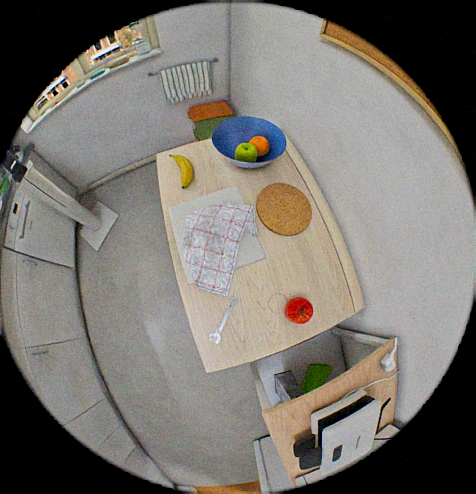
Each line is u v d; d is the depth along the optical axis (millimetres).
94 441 406
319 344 649
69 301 958
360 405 237
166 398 985
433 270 204
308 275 498
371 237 398
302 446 218
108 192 1415
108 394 932
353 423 181
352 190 420
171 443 839
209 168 587
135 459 559
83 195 1417
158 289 1206
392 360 276
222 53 684
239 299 481
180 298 1194
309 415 278
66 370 629
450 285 154
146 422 895
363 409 200
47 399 327
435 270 198
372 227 385
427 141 139
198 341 449
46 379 419
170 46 534
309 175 587
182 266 502
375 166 306
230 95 1059
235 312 472
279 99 557
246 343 450
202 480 662
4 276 377
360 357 506
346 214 482
